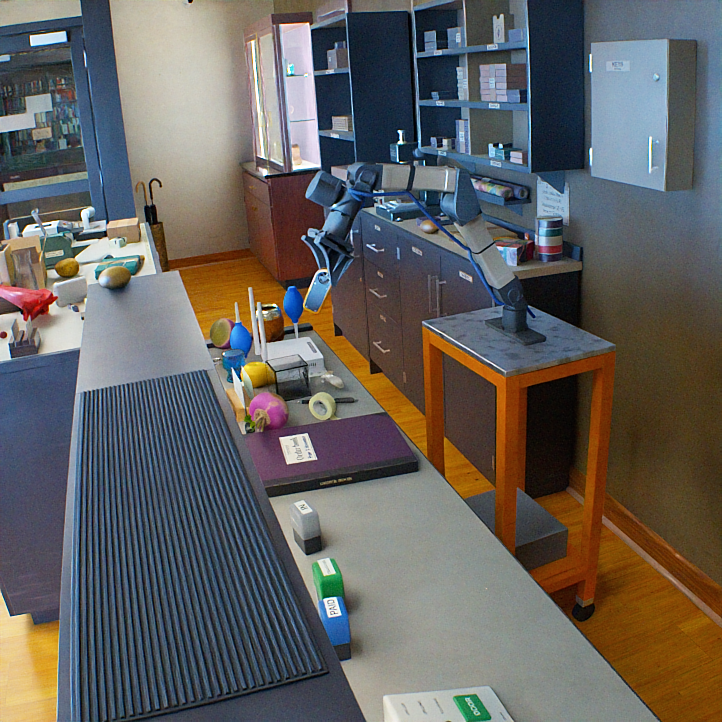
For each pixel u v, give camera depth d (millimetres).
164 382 1198
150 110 6033
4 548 2055
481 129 2680
